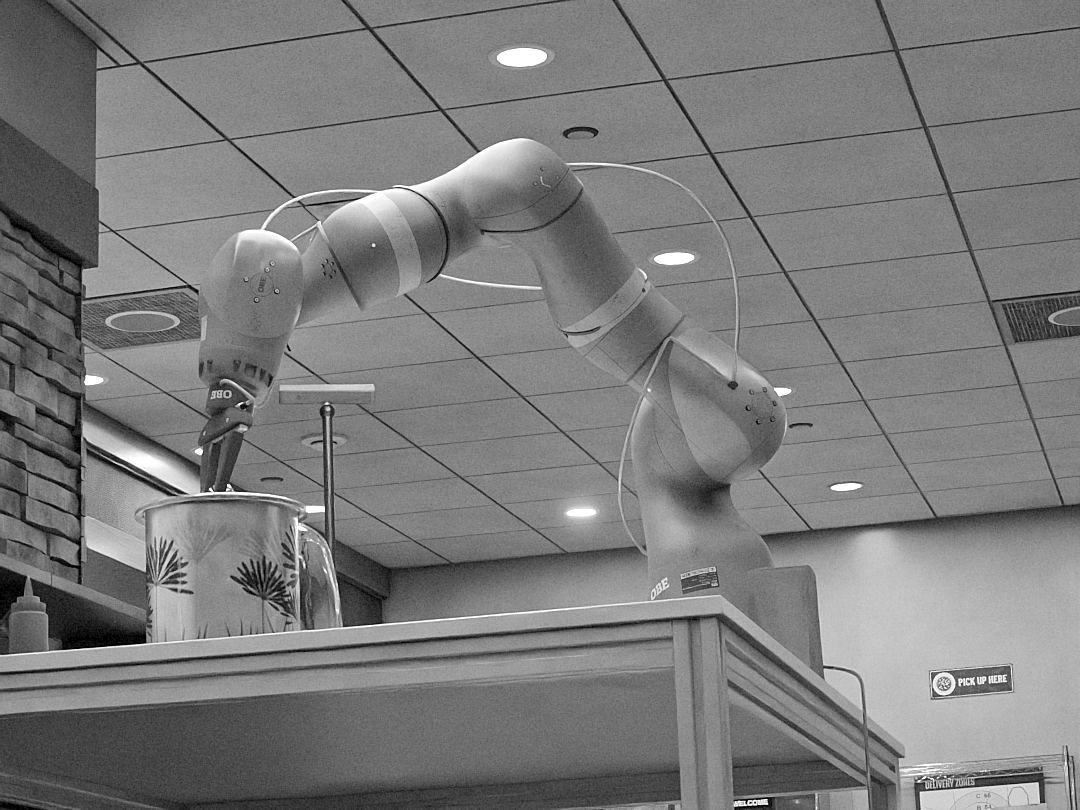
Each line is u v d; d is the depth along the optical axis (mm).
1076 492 12238
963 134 7409
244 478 11213
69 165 6267
